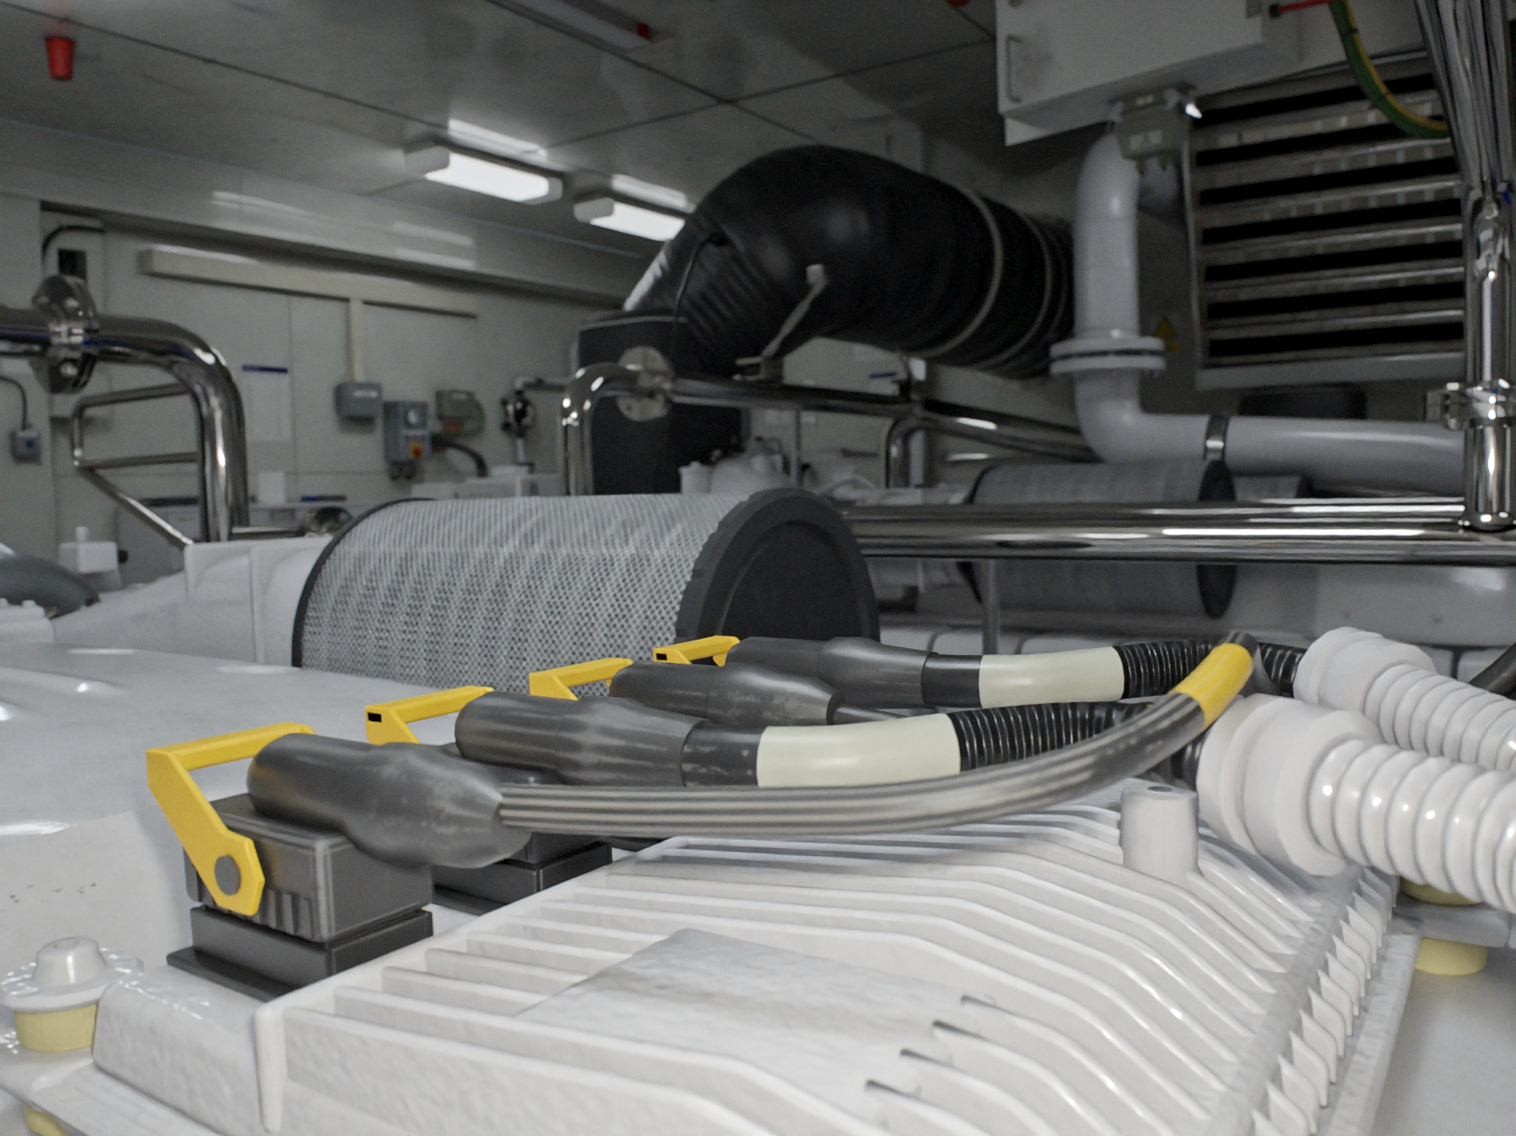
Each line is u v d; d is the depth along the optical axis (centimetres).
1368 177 377.1
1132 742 27.4
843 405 374.8
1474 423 98.4
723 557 92.8
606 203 504.0
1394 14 184.1
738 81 370.1
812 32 330.6
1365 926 40.4
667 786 38.0
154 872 50.7
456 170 430.0
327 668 113.6
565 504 110.4
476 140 423.6
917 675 51.7
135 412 437.9
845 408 376.8
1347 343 394.8
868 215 358.0
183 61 333.6
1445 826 26.7
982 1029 27.8
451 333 565.8
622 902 38.2
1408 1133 35.0
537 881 40.4
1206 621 250.5
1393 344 385.4
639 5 308.5
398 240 511.8
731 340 362.1
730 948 32.3
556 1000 29.2
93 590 165.4
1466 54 61.7
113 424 431.0
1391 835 28.0
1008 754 36.6
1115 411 352.7
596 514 105.0
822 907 34.1
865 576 111.9
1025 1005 28.9
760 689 46.1
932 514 226.0
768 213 350.1
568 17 314.1
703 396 314.1
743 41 336.2
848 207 354.6
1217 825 32.7
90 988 36.5
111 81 346.3
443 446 554.2
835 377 589.9
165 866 51.0
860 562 111.0
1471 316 98.4
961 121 416.4
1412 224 387.9
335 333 511.3
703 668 48.5
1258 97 392.5
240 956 35.7
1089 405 356.2
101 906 48.8
